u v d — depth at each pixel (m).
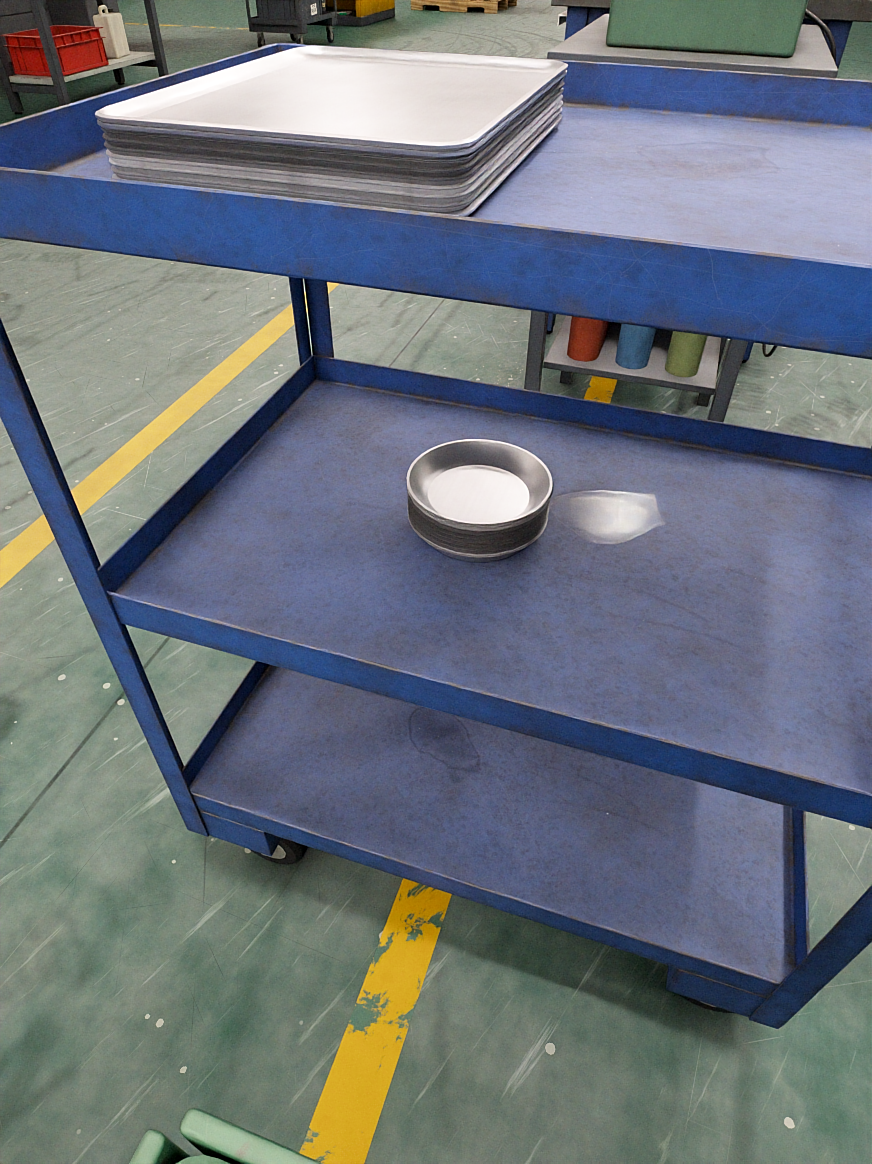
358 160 0.408
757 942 0.759
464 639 0.635
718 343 1.565
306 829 0.811
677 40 1.124
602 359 1.506
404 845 0.835
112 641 0.667
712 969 0.719
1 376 0.486
